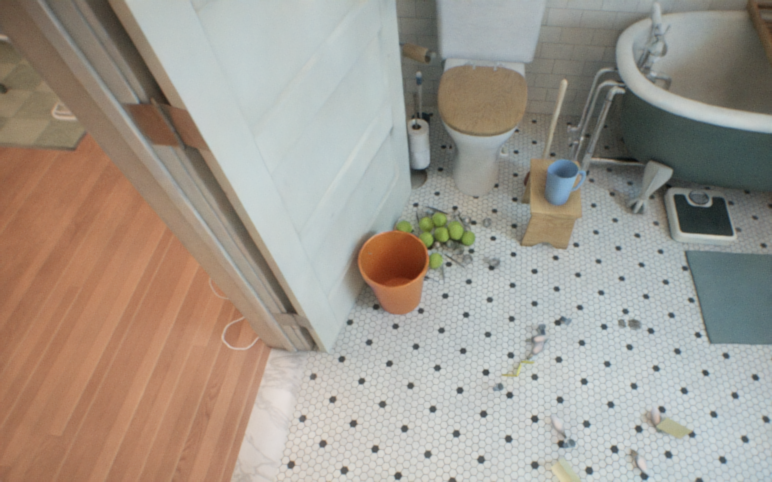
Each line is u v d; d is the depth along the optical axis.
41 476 1.516
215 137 0.845
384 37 1.377
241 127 0.903
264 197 1.044
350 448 1.565
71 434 1.584
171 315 1.816
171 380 1.683
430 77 2.302
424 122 2.023
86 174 2.192
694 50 1.916
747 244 2.003
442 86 1.844
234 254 1.175
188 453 1.554
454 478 1.518
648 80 1.698
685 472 1.531
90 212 2.076
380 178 1.717
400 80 1.593
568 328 1.795
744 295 1.867
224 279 1.300
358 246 1.694
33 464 1.535
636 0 1.901
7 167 2.213
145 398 1.649
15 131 2.338
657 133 1.742
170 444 1.569
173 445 1.567
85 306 1.835
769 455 1.559
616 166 2.234
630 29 1.761
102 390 1.663
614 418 1.620
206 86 0.789
